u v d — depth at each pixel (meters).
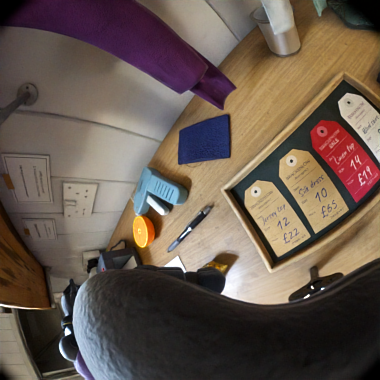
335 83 0.072
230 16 0.112
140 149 0.295
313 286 0.083
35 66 0.070
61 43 0.069
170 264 0.271
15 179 0.158
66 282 0.857
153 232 0.290
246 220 0.163
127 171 0.328
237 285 0.173
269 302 0.137
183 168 0.253
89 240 0.497
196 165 0.232
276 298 0.132
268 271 0.146
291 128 0.119
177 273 0.069
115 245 0.498
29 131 0.130
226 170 0.194
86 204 0.326
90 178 0.283
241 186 0.173
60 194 0.264
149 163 0.334
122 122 0.224
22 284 0.190
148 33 0.050
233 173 0.186
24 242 0.286
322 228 0.103
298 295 0.084
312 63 0.090
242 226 0.176
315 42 0.073
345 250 0.085
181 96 0.233
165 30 0.053
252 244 0.164
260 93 0.151
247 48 0.151
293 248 0.124
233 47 0.169
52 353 0.938
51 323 2.310
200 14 0.105
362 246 0.070
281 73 0.124
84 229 0.422
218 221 0.201
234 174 0.185
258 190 0.157
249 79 0.159
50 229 0.320
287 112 0.130
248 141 0.170
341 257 0.087
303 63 0.099
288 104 0.127
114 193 0.365
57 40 0.062
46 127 0.147
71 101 0.145
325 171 0.103
